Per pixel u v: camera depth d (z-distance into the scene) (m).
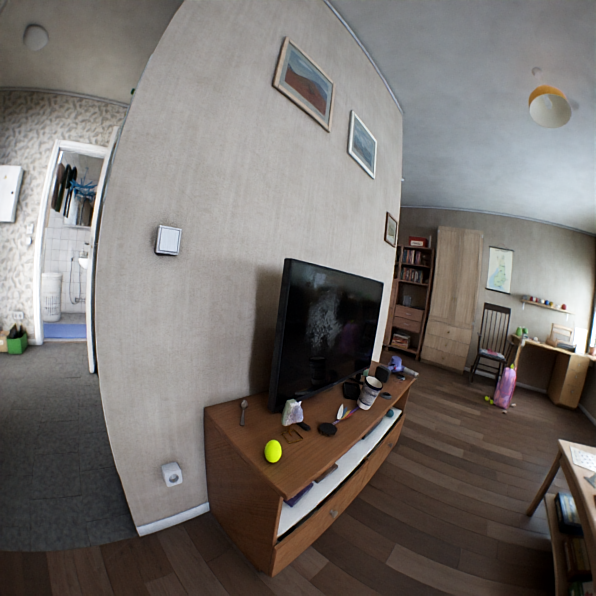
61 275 2.143
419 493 0.963
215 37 0.470
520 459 1.020
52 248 2.188
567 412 1.450
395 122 1.572
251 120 0.666
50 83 0.778
